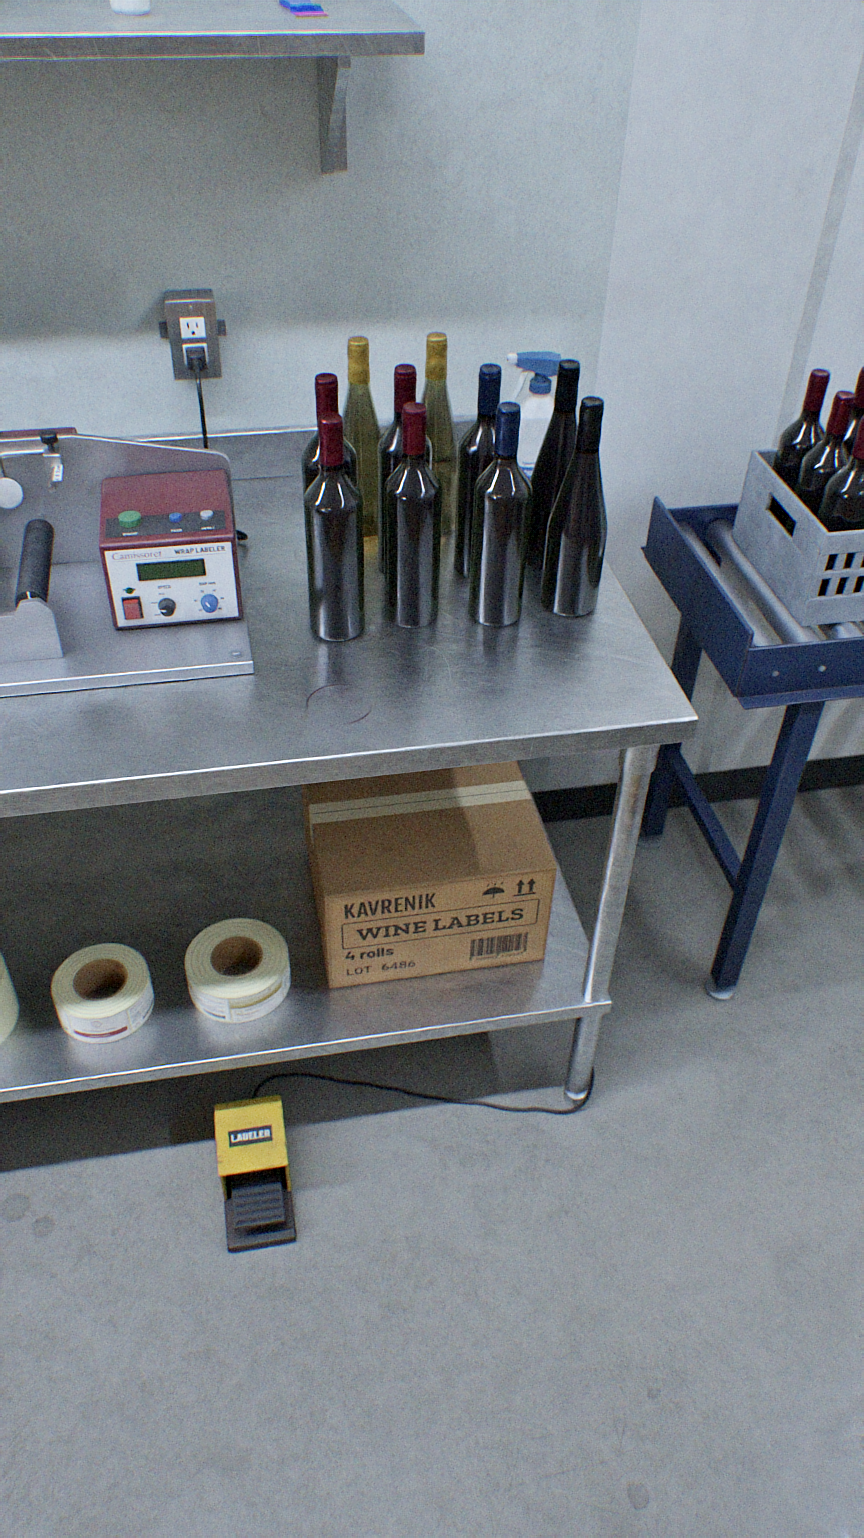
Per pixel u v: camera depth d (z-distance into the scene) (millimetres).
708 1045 2146
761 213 1788
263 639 1544
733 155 1723
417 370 1848
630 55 1609
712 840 2165
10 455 1518
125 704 1432
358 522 1443
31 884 2012
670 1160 1967
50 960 1886
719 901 2421
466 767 1935
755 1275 1819
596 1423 1652
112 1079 1730
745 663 1704
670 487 2079
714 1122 2024
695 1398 1680
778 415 2025
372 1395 1674
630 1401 1675
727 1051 2137
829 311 1915
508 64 1588
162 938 1926
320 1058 2107
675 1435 1642
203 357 1686
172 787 1348
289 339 1777
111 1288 1783
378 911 1753
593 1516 1563
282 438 1853
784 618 1800
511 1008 1832
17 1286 1783
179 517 1475
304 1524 1550
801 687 1754
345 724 1411
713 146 1709
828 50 1653
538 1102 2047
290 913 1974
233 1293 1781
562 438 1568
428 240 1720
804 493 1763
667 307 1858
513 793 1888
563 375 1520
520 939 1862
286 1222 1849
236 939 1850
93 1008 1738
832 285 1887
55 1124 1995
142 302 1701
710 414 1998
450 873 1749
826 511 1701
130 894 1999
